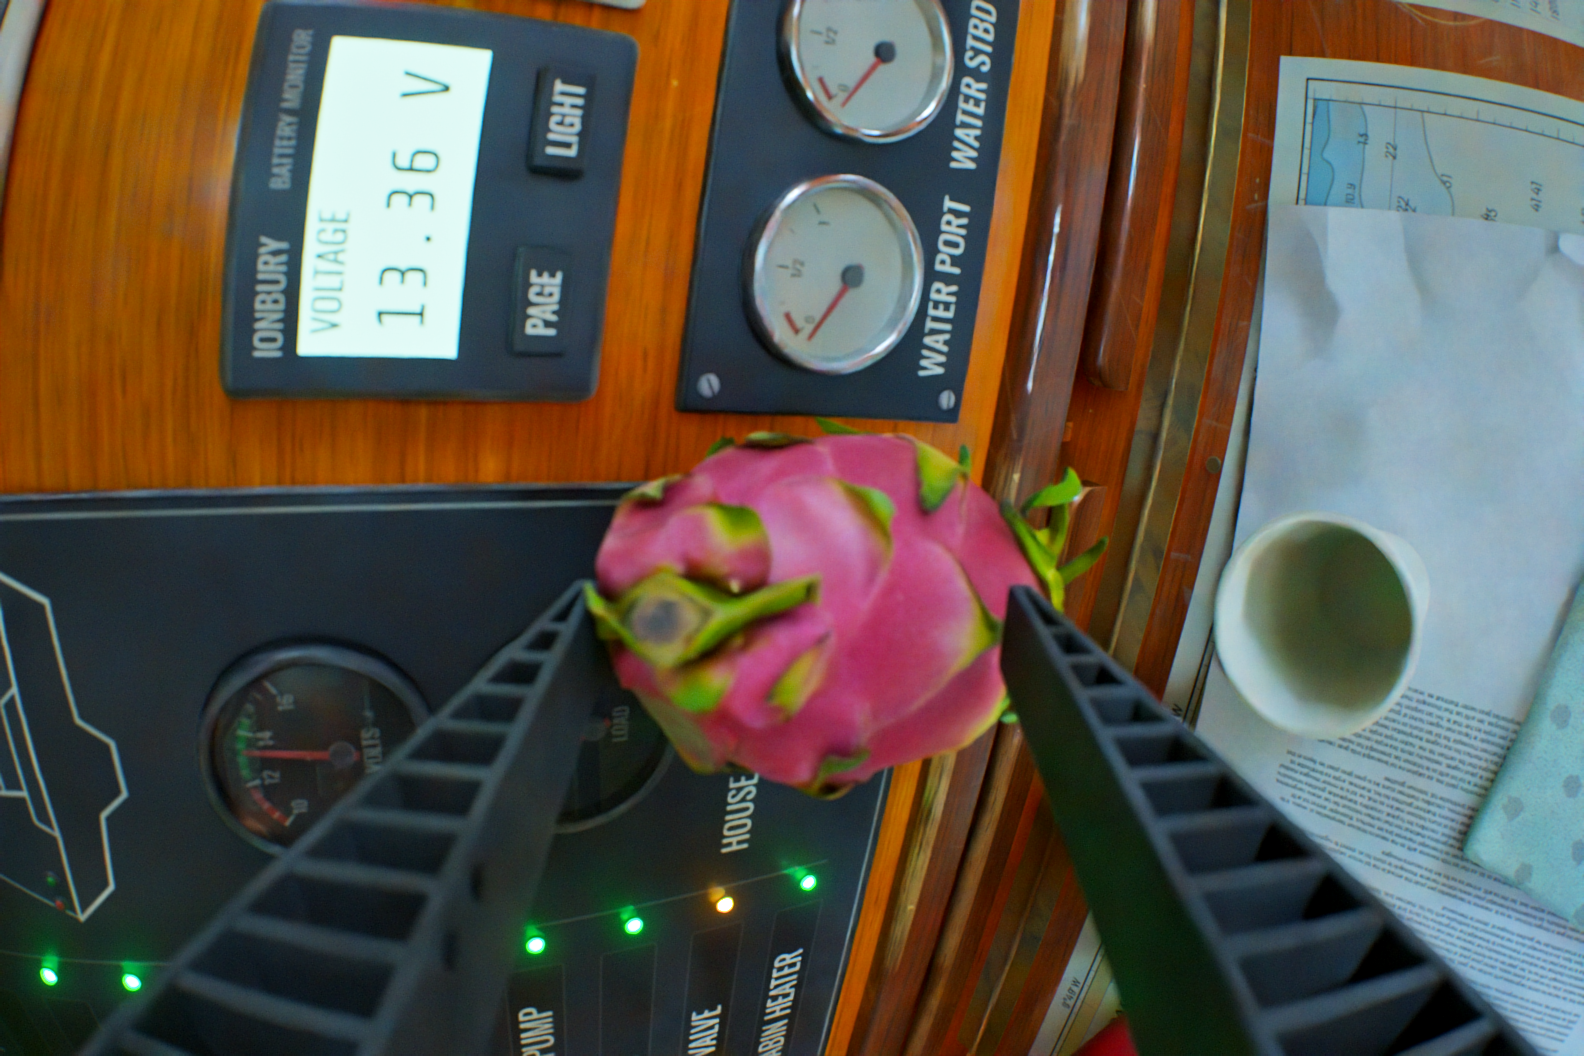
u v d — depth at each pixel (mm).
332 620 174
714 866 253
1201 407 385
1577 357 237
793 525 141
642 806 233
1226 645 291
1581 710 233
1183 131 375
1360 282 313
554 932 230
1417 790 300
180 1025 56
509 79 154
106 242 128
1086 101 230
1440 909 284
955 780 289
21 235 116
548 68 155
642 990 255
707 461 165
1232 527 376
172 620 154
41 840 143
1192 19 359
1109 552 430
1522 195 247
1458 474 286
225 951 65
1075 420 443
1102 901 96
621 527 147
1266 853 87
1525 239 248
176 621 155
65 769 145
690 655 118
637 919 244
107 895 156
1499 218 258
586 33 159
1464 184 269
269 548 163
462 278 163
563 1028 244
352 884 75
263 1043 59
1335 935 67
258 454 159
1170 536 403
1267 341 352
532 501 191
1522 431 261
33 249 119
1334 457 331
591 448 198
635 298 193
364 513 172
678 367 203
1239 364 367
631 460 204
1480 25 241
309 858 79
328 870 76
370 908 77
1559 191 232
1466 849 272
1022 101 230
